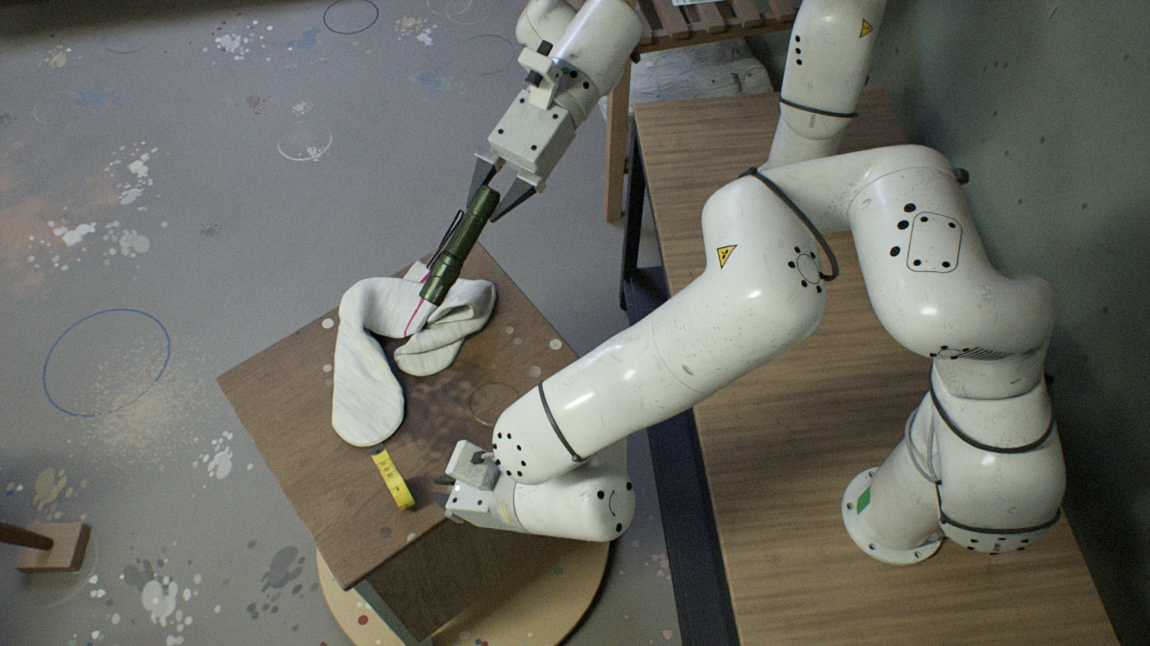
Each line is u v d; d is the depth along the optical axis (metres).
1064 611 0.999
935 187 0.608
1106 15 1.078
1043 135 1.235
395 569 1.077
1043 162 1.246
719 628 1.450
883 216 0.611
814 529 1.052
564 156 2.223
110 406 1.838
